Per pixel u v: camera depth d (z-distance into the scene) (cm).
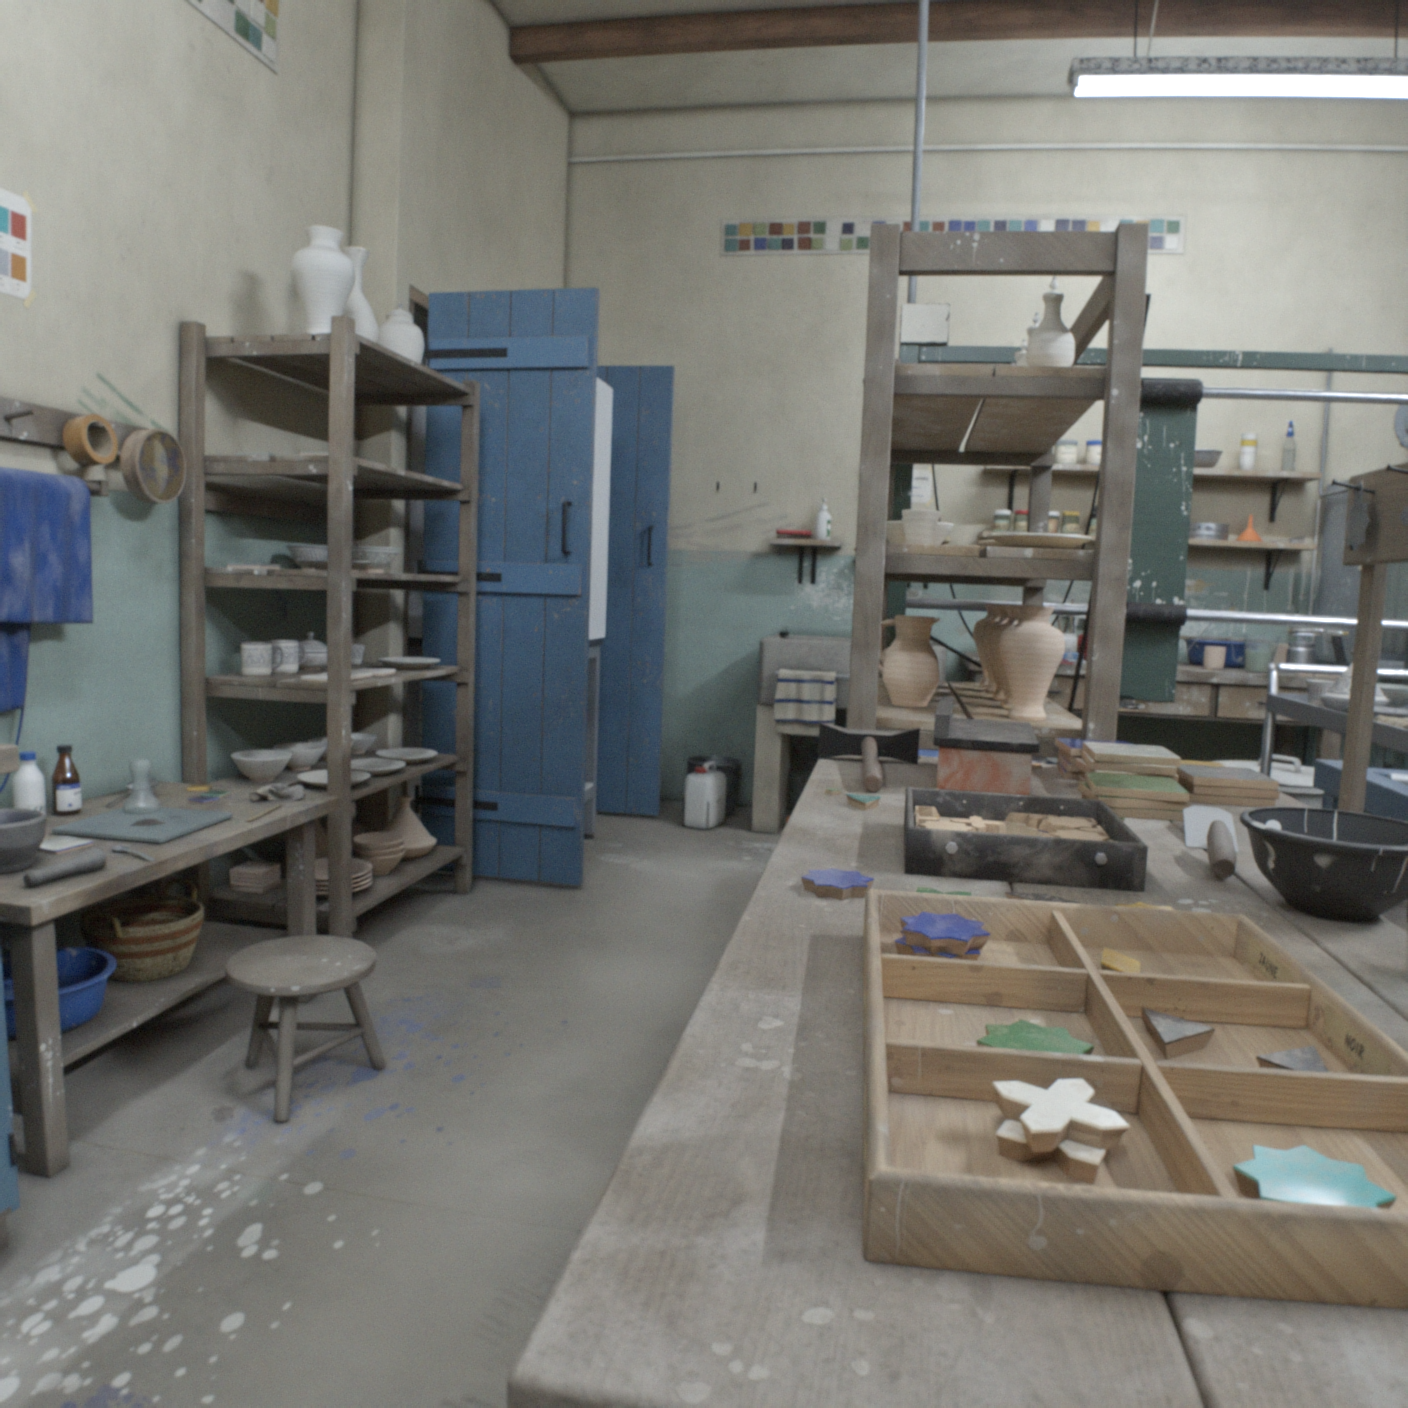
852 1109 46.5
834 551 486.0
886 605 251.2
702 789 450.4
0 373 205.5
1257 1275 33.5
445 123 359.9
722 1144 43.1
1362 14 351.8
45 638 222.1
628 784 470.7
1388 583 428.7
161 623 259.2
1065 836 93.1
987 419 197.8
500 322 341.4
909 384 161.9
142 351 245.9
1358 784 112.5
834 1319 32.5
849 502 482.5
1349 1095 43.9
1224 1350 31.1
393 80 327.4
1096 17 368.9
